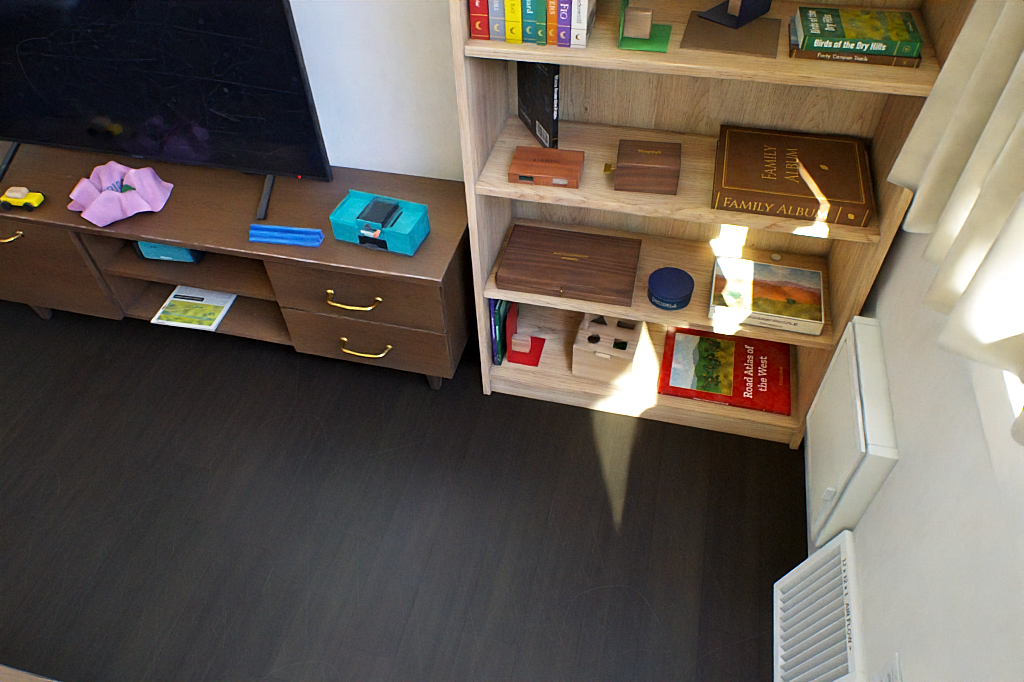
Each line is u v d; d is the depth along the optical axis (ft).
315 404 6.742
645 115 5.484
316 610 5.393
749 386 6.318
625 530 5.770
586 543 5.703
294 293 6.027
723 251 6.080
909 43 3.942
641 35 4.318
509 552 5.669
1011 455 2.818
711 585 5.440
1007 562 2.823
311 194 6.253
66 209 6.203
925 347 4.004
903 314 4.439
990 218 2.594
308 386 6.895
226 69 5.451
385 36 5.634
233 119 5.779
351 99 6.127
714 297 5.495
